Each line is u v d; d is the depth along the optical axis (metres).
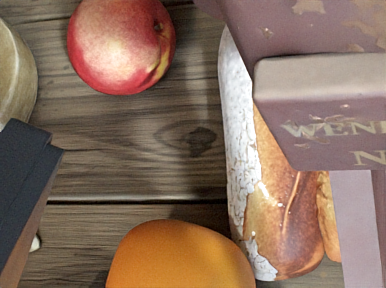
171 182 0.392
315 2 0.073
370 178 0.128
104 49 0.377
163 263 0.300
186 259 0.297
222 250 0.303
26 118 0.446
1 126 0.430
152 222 0.323
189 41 0.429
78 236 0.399
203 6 0.178
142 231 0.318
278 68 0.081
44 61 0.467
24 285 0.399
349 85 0.077
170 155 0.399
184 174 0.391
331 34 0.077
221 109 0.400
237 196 0.329
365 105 0.078
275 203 0.318
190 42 0.429
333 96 0.078
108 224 0.395
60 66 0.460
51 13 0.485
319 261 0.325
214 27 0.427
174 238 0.306
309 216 0.318
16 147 0.074
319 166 0.096
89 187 0.410
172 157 0.398
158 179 0.395
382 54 0.077
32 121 0.448
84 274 0.387
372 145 0.088
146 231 0.316
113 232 0.392
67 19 0.476
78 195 0.411
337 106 0.079
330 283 0.336
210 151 0.391
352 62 0.078
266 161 0.326
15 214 0.067
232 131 0.344
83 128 0.431
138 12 0.379
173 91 0.418
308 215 0.318
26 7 0.497
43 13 0.488
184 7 0.442
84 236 0.398
